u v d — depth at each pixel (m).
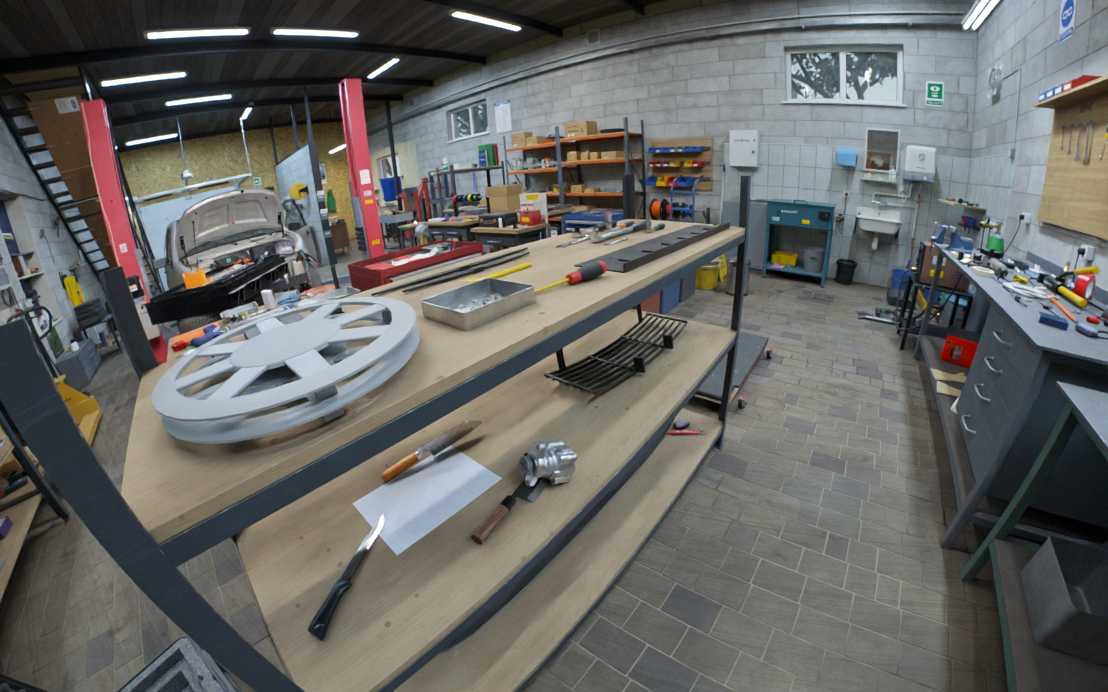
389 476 0.877
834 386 2.169
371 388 0.397
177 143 6.893
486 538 0.717
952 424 1.382
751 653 0.900
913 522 1.177
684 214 5.110
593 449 0.966
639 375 1.292
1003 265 1.270
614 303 0.725
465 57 6.229
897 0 2.659
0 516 0.908
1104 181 0.882
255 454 0.326
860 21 2.943
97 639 0.751
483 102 7.174
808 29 3.407
